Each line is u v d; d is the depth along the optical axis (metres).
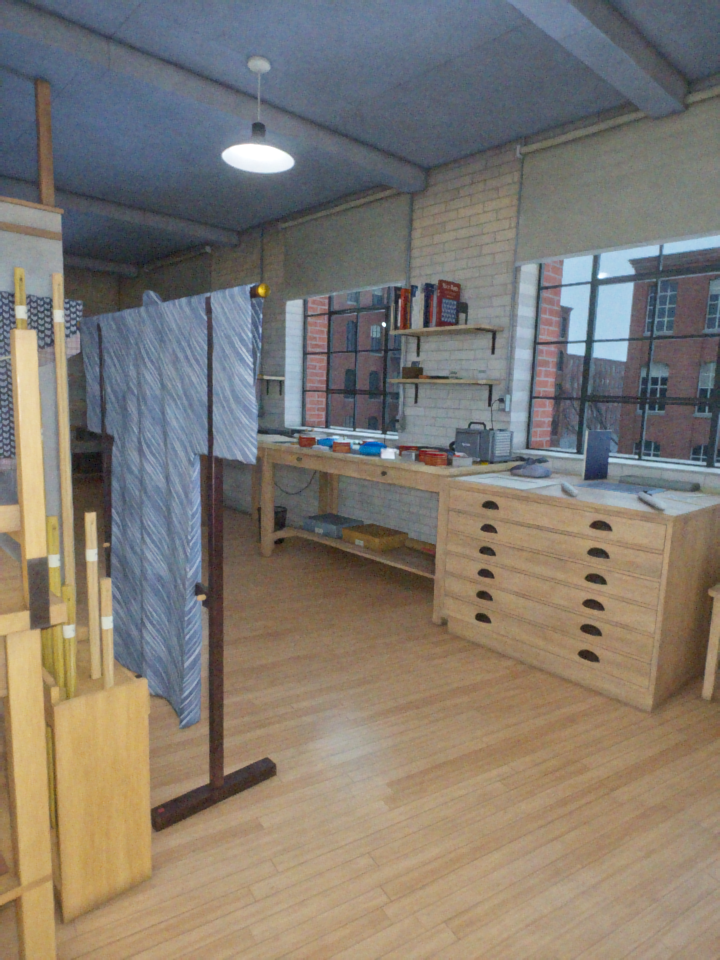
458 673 2.832
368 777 2.041
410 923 1.482
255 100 3.275
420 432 4.463
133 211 5.322
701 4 2.389
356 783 2.008
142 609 2.114
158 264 7.309
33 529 1.128
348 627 3.346
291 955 1.387
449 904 1.541
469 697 2.609
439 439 4.333
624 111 3.215
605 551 2.564
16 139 3.933
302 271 5.319
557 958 1.402
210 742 1.883
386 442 4.734
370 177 4.048
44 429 3.349
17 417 1.094
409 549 4.297
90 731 1.429
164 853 1.679
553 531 2.742
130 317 2.069
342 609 3.623
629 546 2.490
